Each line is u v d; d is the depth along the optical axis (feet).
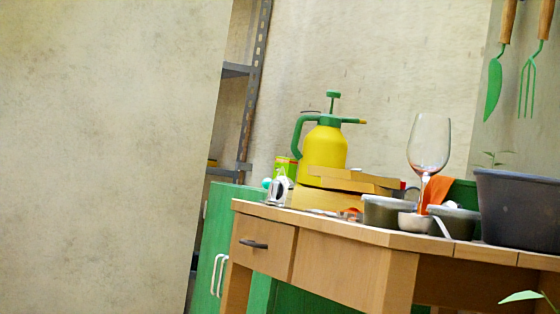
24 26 14.903
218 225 13.863
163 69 15.259
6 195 14.886
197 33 15.340
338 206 10.334
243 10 20.880
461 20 12.990
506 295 10.214
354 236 8.687
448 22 13.282
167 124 15.279
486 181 8.866
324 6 17.092
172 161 15.298
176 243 15.321
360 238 8.580
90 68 15.075
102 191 15.125
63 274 15.039
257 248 10.749
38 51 14.942
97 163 15.108
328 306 12.028
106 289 15.150
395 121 14.208
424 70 13.675
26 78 14.917
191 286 21.264
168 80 15.274
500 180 8.753
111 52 15.125
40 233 14.976
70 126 15.034
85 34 15.056
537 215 8.642
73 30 15.026
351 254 8.845
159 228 15.275
